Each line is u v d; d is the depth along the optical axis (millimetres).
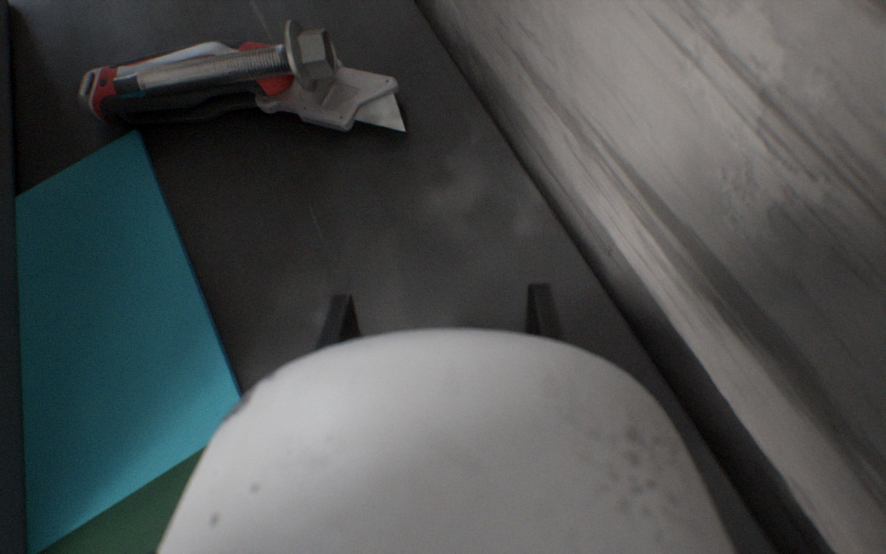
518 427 51
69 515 157
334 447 50
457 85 207
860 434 98
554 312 87
